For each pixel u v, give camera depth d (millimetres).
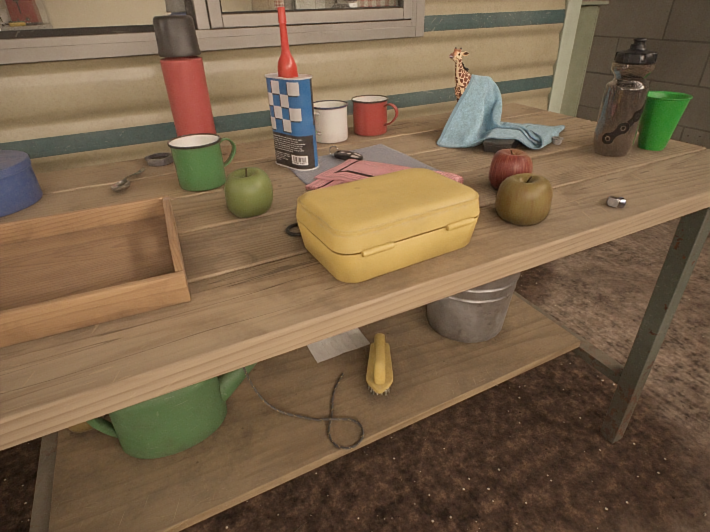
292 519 1010
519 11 1322
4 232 590
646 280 1812
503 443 1168
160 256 558
